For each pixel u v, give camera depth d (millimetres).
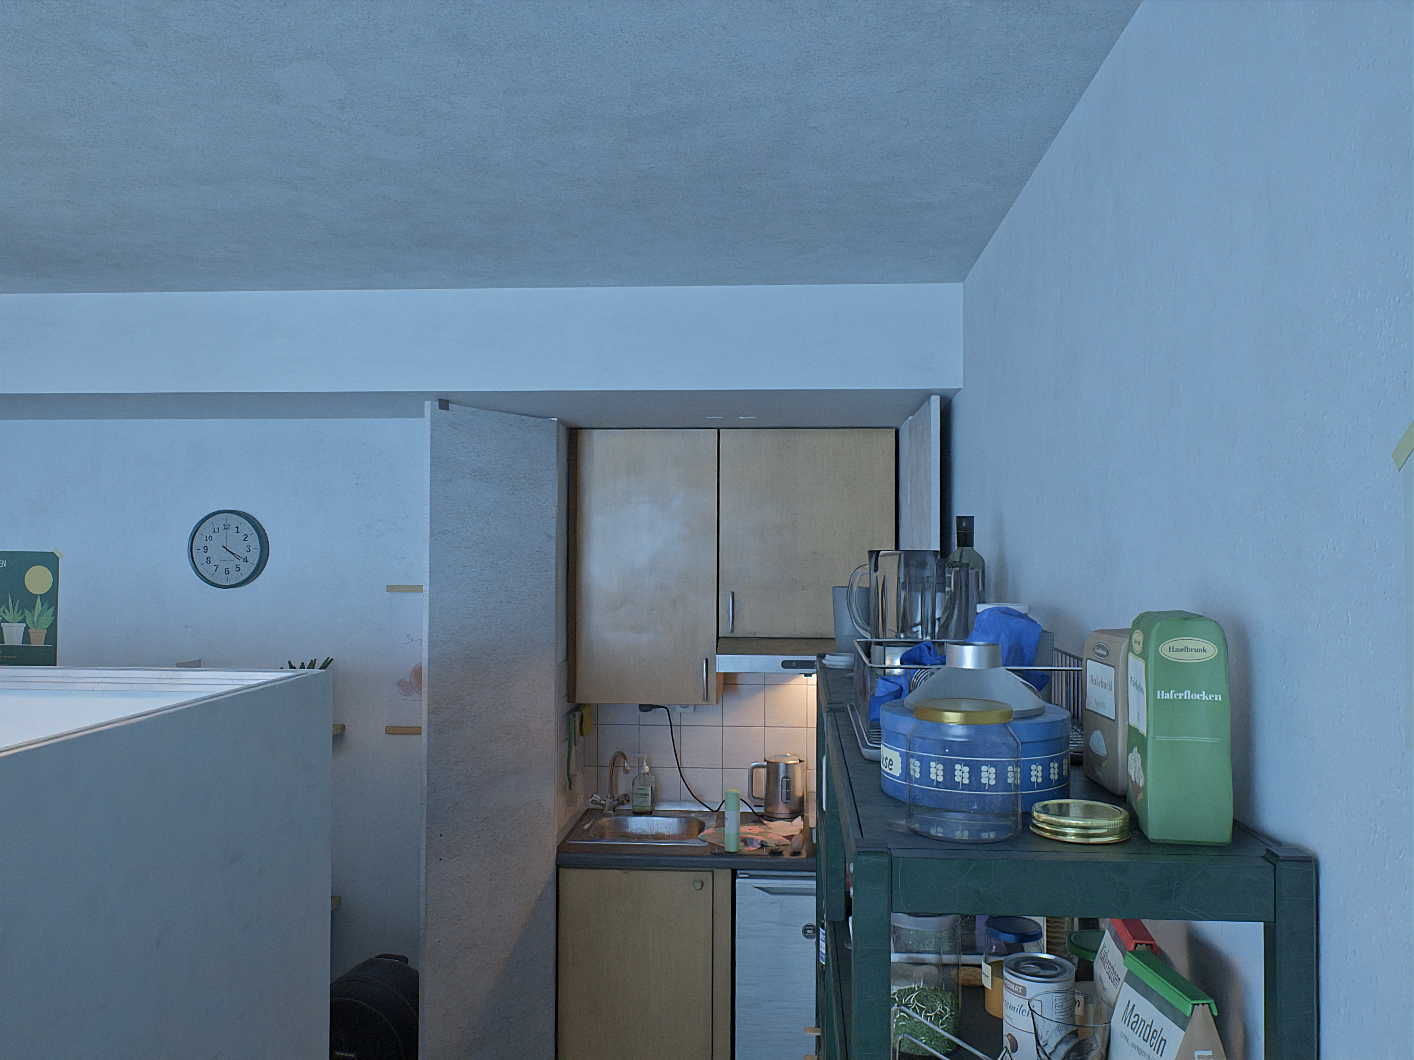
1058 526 1754
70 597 3542
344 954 3459
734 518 3677
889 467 3646
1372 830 798
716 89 1599
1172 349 1225
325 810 2082
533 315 2841
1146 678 938
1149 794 932
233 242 2423
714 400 3018
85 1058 1394
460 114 1696
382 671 3470
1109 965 1123
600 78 1562
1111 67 1466
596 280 2759
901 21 1389
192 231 2339
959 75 1548
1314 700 888
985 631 1493
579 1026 3440
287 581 3496
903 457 3565
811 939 3384
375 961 3271
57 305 2926
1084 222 1601
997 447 2287
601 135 1780
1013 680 1104
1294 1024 860
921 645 1480
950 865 883
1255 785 1001
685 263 2588
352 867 3463
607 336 2827
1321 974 875
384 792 3461
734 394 2896
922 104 1650
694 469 3689
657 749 4013
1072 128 1672
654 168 1935
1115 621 1440
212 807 1686
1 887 1244
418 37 1438
